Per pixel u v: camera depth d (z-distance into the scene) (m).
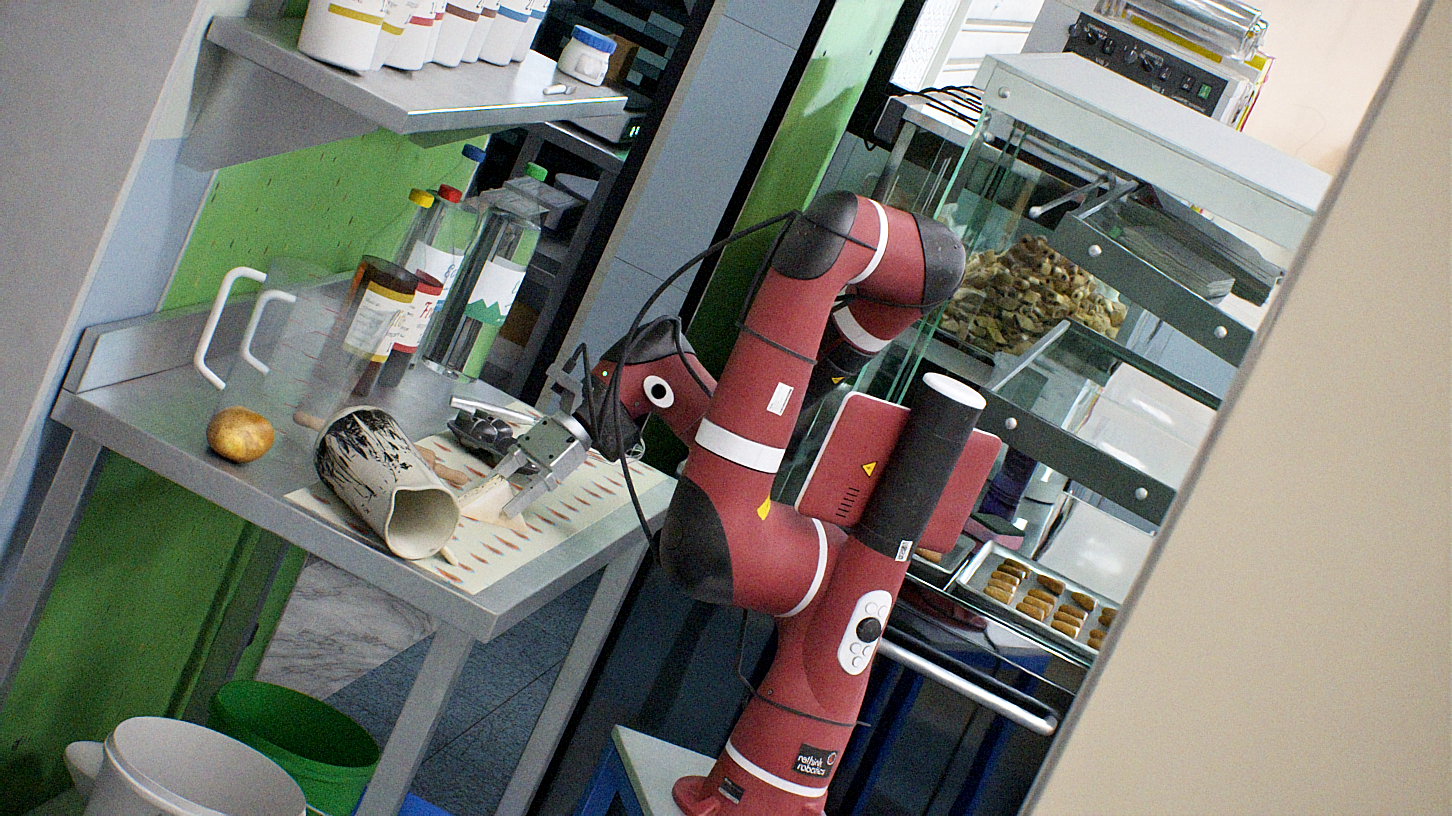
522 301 8.911
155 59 3.534
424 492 3.698
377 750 4.297
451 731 5.858
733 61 7.444
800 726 3.744
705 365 8.053
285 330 3.981
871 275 3.676
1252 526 1.557
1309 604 1.555
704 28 7.451
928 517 3.731
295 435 3.874
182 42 3.526
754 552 3.687
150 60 3.536
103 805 3.844
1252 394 1.549
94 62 3.550
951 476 3.790
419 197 4.169
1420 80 1.514
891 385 5.013
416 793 5.477
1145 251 4.638
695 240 7.515
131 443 3.648
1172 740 1.578
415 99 3.632
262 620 5.039
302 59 3.550
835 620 3.738
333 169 4.276
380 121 3.538
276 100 3.644
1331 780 1.563
